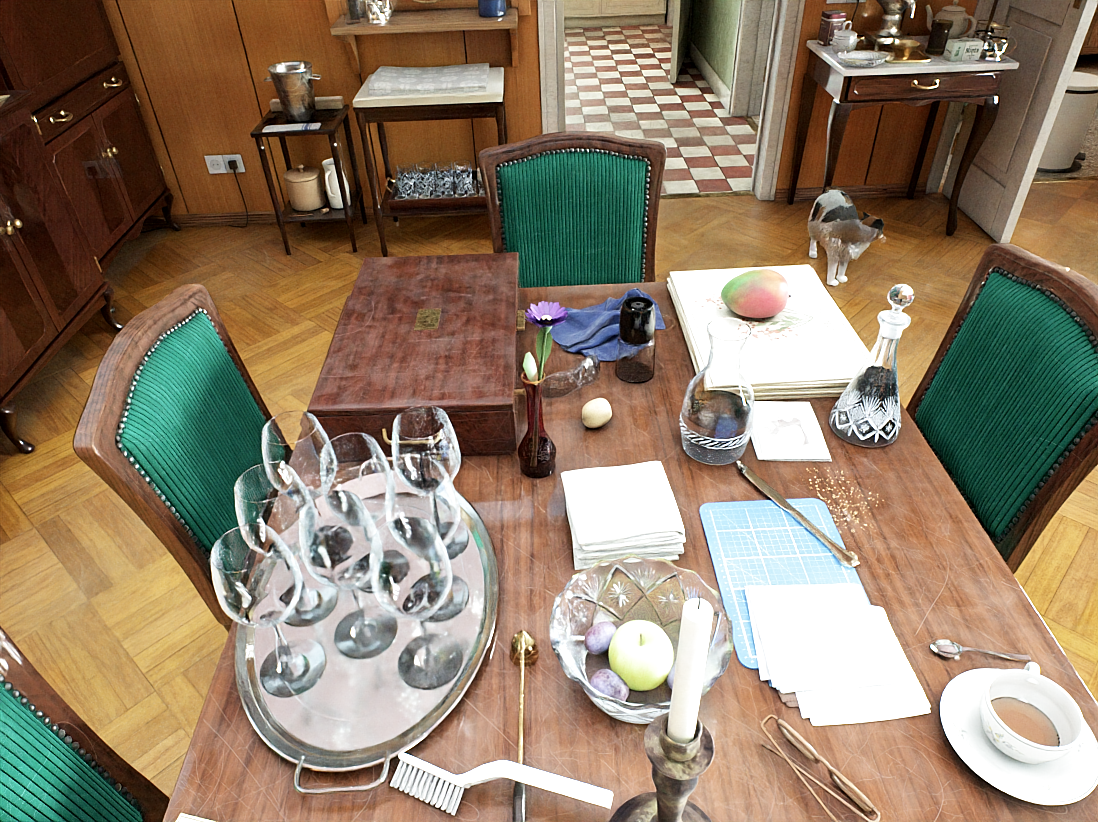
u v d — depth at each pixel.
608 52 6.266
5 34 2.562
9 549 2.123
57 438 2.505
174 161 3.614
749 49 4.628
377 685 0.884
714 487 1.128
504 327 1.305
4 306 2.355
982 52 3.020
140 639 1.874
